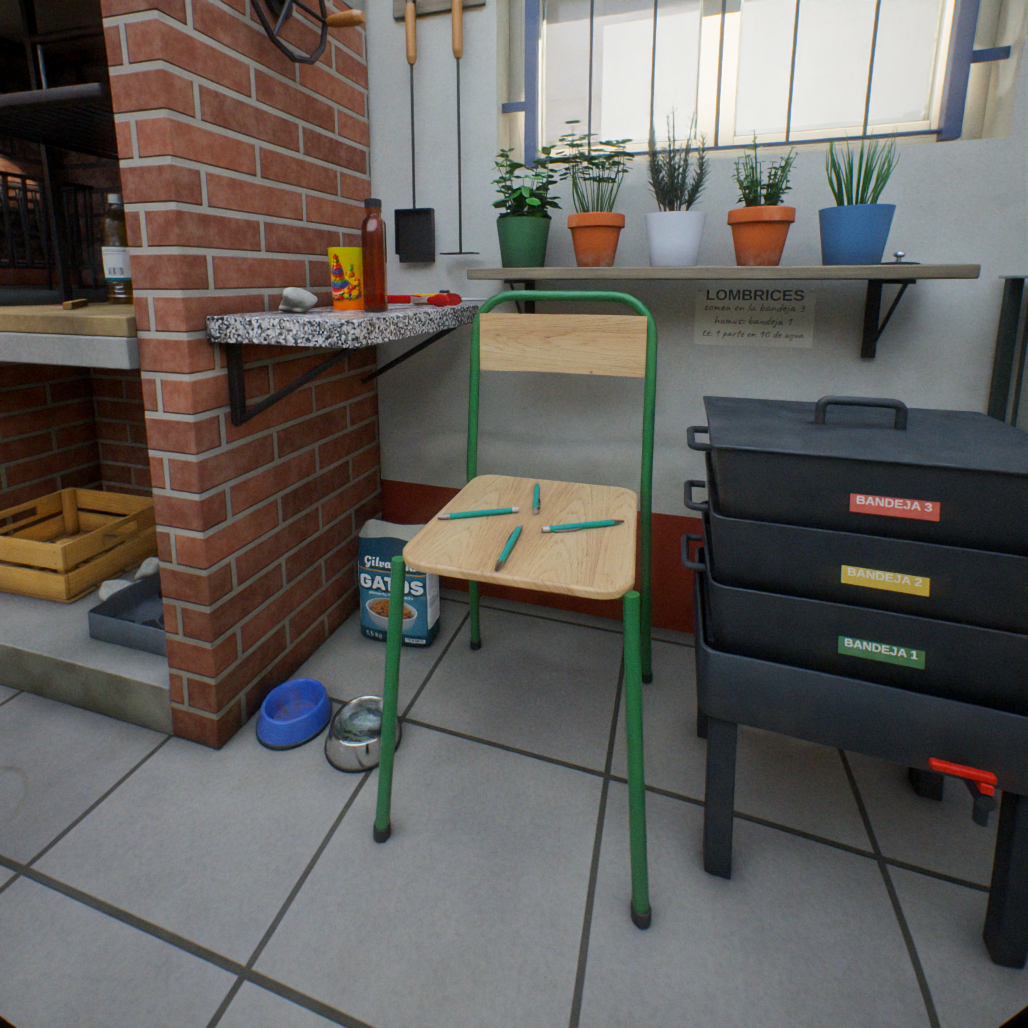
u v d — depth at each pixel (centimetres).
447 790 92.2
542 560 79.2
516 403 138.7
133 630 111.9
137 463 170.1
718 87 118.9
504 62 134.3
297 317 89.2
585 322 109.8
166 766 97.4
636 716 72.1
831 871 80.7
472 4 127.4
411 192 139.7
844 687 68.9
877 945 72.2
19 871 81.2
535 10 127.3
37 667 113.1
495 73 129.1
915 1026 64.0
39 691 113.9
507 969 69.3
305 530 120.8
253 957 70.8
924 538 65.5
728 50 125.7
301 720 101.5
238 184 98.6
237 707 103.8
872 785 94.0
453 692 113.8
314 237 119.7
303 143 114.9
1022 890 67.7
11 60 149.3
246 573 104.4
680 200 106.5
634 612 71.4
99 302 146.4
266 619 110.1
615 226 111.1
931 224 107.1
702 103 128.8
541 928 73.4
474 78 130.8
